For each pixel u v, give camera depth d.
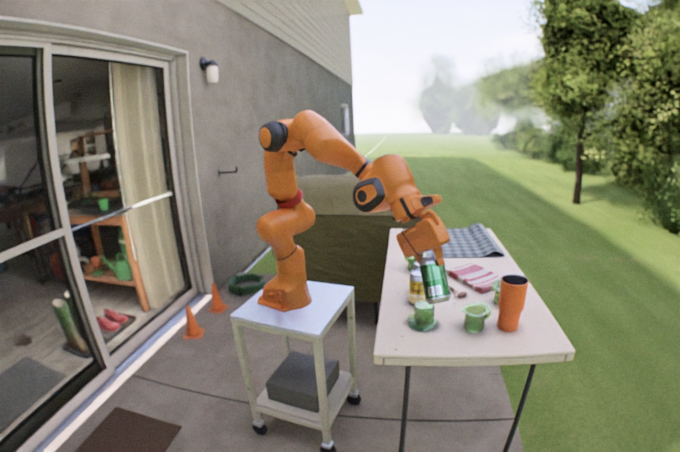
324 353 2.093
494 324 1.035
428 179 8.585
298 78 5.323
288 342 1.682
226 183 3.164
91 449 1.208
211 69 2.615
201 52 2.617
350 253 2.244
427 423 1.476
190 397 1.685
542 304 1.112
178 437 1.396
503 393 1.595
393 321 1.113
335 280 2.296
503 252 1.616
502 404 1.520
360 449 1.358
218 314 2.588
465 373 1.799
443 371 1.840
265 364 1.995
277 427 1.503
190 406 1.616
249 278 3.157
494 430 1.365
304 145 1.053
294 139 1.096
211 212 2.904
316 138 1.013
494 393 1.607
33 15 1.082
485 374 1.765
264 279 3.206
